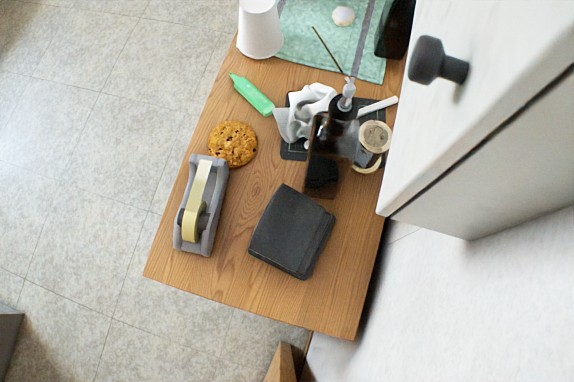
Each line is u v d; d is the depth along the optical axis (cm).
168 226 61.9
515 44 11.6
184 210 57.4
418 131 23.8
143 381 132.8
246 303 58.8
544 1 9.9
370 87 68.7
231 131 64.7
